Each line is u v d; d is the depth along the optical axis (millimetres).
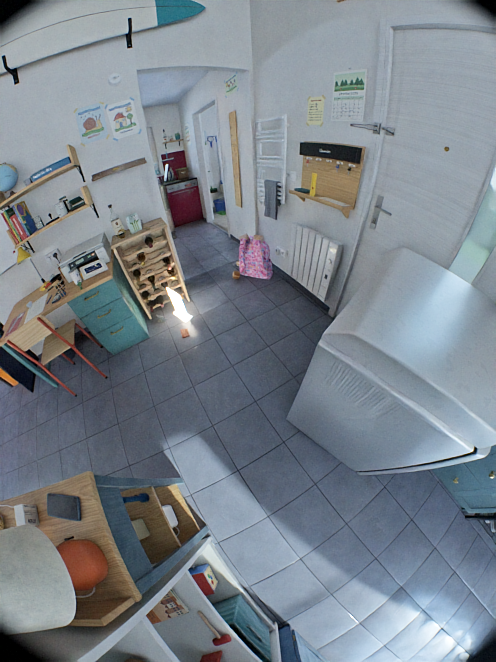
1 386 1221
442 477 711
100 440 1059
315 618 332
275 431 1150
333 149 869
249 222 2272
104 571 166
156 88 1299
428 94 307
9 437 884
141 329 1549
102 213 1195
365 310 476
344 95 601
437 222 678
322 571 551
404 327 426
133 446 1062
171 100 1883
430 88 277
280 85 823
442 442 339
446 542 453
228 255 2568
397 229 907
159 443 1092
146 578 222
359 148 755
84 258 1085
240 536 732
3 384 1243
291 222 1656
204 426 1180
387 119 557
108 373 1433
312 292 1881
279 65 687
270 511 829
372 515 733
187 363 1500
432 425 348
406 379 372
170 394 1328
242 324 1746
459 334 399
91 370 1447
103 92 545
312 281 1663
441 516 591
